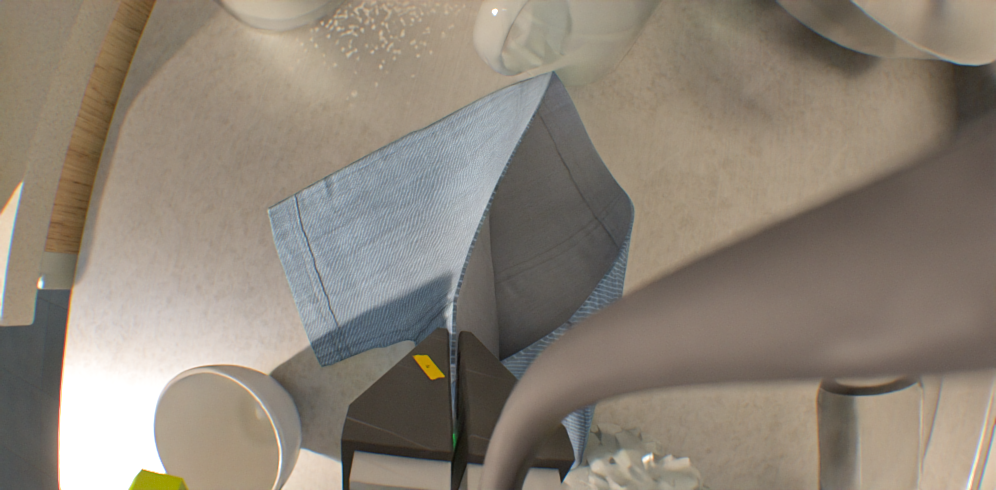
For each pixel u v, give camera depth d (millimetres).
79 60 300
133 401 304
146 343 308
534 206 309
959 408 274
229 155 317
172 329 308
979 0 246
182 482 98
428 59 322
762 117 318
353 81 321
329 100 320
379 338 302
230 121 319
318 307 306
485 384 134
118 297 310
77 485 298
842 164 316
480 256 225
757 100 319
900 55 254
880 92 321
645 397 305
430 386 128
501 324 263
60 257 328
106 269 312
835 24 257
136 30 357
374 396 118
